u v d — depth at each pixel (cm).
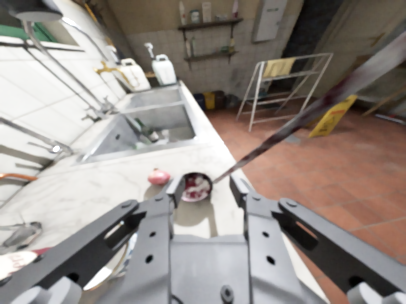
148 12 144.3
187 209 21.3
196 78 222.4
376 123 162.0
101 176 30.0
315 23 225.9
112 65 98.4
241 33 177.4
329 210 86.8
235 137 170.7
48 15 15.5
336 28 190.6
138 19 147.6
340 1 188.3
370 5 156.0
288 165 122.2
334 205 89.0
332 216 83.7
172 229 5.8
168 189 8.1
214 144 35.5
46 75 44.0
